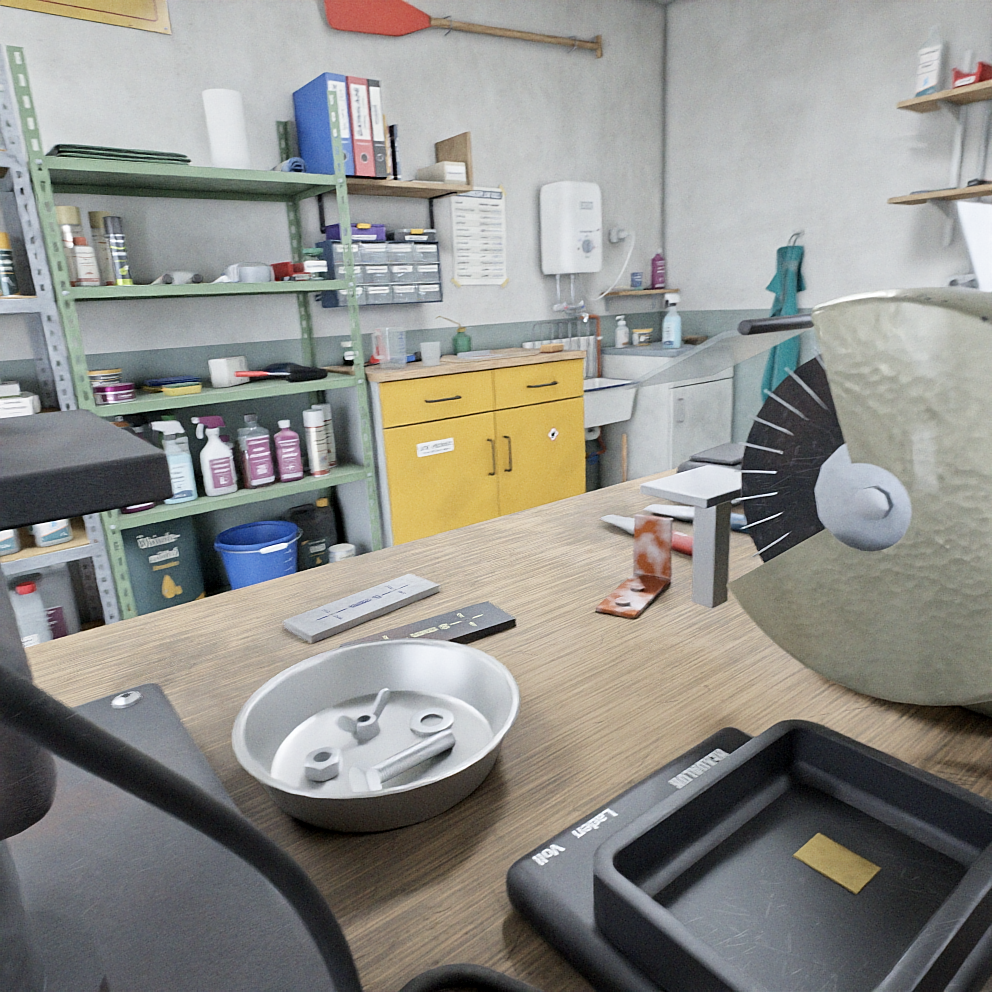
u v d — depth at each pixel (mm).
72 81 2218
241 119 2191
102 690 461
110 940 234
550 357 2961
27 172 1841
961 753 358
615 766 362
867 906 248
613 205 3697
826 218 3243
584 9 3359
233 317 2641
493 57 3109
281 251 2704
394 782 352
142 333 2465
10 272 1902
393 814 315
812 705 406
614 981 232
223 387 2389
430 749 363
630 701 419
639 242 3862
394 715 409
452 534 734
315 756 364
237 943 230
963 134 2767
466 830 323
